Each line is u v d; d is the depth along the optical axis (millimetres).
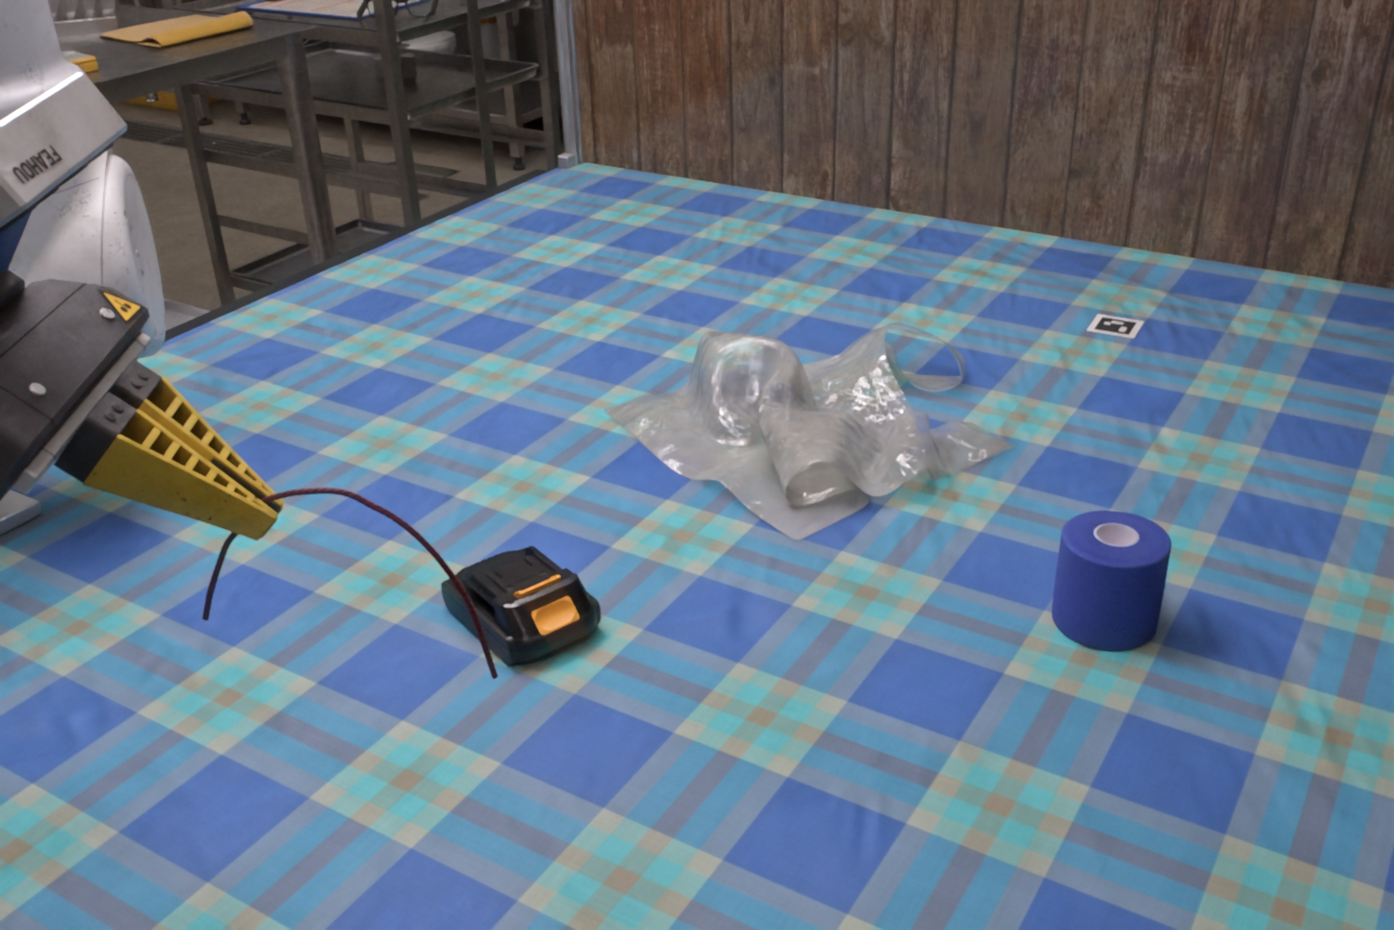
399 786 810
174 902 735
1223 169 1479
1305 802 775
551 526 1067
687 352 1353
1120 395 1239
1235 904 711
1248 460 1125
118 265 965
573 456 1168
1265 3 1385
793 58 1698
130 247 974
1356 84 1373
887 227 1663
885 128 1673
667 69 1805
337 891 738
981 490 1096
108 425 480
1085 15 1486
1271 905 709
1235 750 815
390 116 2416
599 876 742
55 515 1107
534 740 843
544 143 2812
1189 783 791
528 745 839
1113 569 872
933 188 1674
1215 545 1014
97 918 727
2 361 459
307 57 2957
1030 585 975
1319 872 728
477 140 4804
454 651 927
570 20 1845
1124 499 1076
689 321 1422
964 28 1564
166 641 947
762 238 1642
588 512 1084
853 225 1673
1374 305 1403
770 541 1038
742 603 966
